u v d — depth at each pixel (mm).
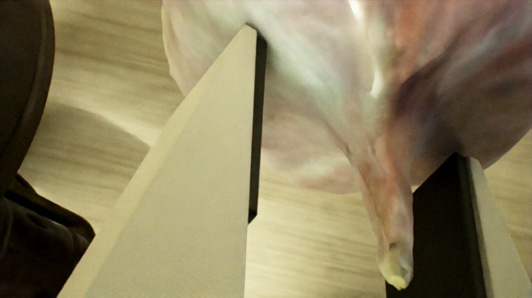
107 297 102
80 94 223
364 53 144
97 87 221
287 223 250
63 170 244
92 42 211
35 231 192
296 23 146
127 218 112
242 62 141
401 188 139
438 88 149
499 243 148
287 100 153
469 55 147
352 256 257
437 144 156
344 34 144
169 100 221
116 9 203
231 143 128
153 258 108
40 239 191
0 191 135
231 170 125
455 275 144
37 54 142
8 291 186
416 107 148
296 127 156
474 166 158
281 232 253
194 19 155
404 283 130
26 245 189
